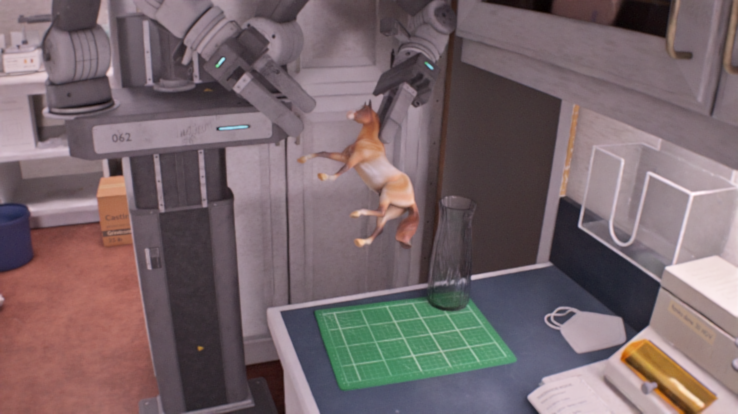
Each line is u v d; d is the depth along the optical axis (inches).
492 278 46.77
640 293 39.40
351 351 37.31
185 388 61.45
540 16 28.90
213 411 63.80
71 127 39.23
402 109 35.72
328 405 32.73
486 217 85.92
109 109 40.66
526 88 79.82
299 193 78.04
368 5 71.46
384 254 87.43
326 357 36.81
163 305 56.85
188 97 44.66
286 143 75.25
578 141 45.50
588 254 44.55
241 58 29.12
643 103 24.04
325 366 35.98
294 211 78.79
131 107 41.51
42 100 134.50
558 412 30.28
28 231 109.74
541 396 31.59
